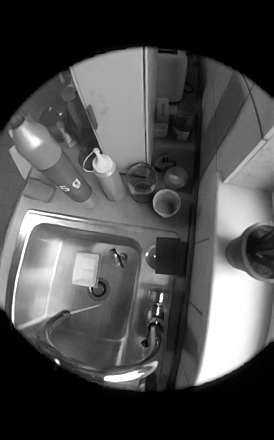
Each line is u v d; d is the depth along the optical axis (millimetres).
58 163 251
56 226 452
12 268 401
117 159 398
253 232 192
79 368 131
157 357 184
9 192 1448
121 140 327
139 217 449
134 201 462
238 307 224
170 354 353
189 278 384
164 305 384
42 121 419
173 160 480
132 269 571
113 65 176
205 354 205
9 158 1568
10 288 386
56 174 265
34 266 465
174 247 391
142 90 211
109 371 139
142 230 435
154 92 292
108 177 332
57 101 1815
